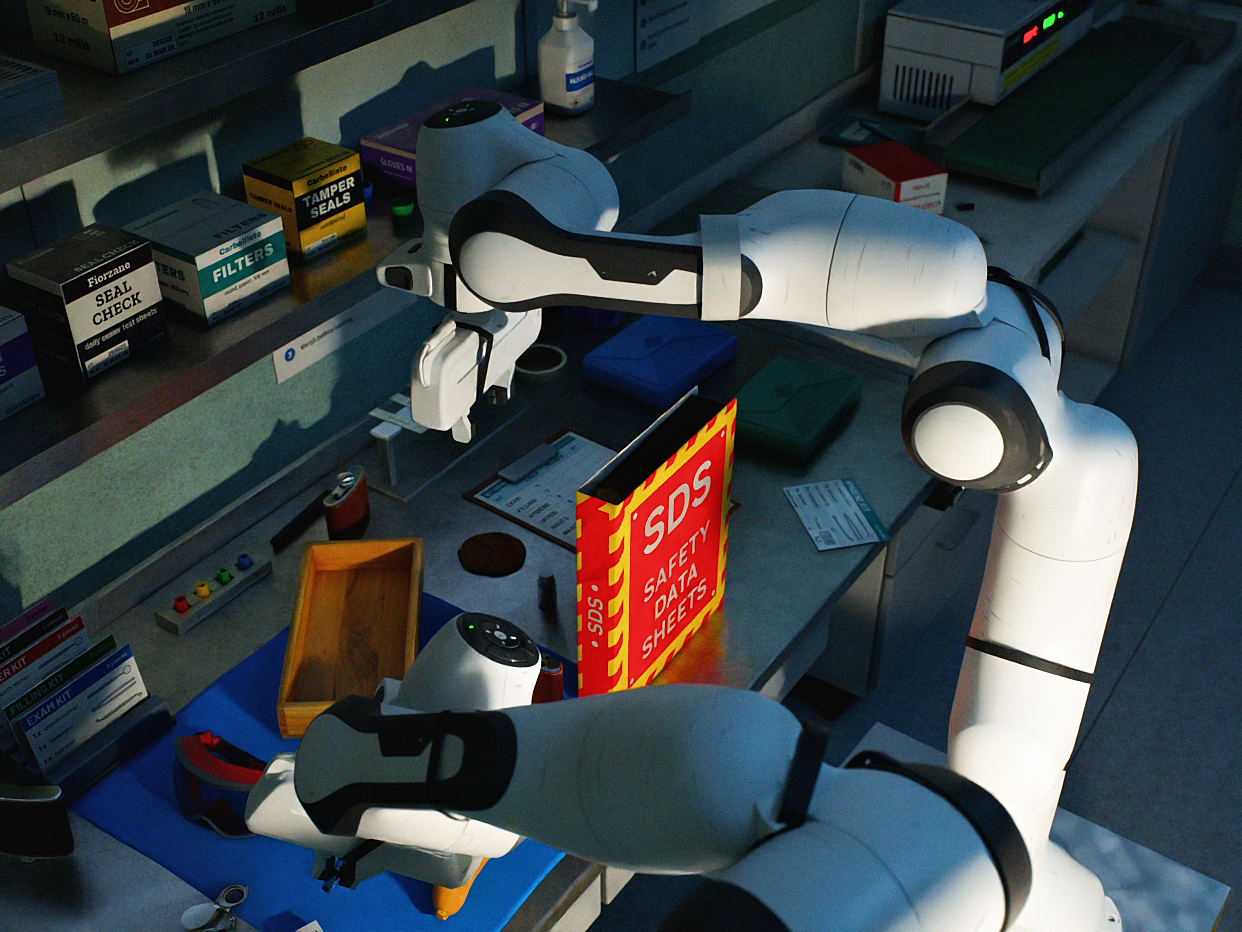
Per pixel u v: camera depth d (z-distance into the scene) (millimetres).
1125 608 3170
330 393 2131
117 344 1537
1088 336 3811
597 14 2369
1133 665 3019
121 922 1428
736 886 686
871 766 774
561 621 1800
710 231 1116
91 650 1597
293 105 1872
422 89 2072
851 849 702
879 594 2651
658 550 1598
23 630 1650
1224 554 3324
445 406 1296
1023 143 2918
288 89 1855
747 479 2048
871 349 2389
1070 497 1133
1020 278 2592
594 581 1549
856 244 1101
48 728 1537
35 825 1444
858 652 2754
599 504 1486
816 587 1851
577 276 1138
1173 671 3002
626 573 1544
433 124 1215
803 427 2085
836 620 2746
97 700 1583
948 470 1099
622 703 819
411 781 901
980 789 754
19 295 1504
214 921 1429
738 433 2113
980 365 1082
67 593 1830
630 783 771
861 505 1991
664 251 1111
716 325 2414
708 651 1753
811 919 670
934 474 1113
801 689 2971
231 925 1425
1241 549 3339
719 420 1627
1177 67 3510
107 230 1551
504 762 847
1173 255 3827
